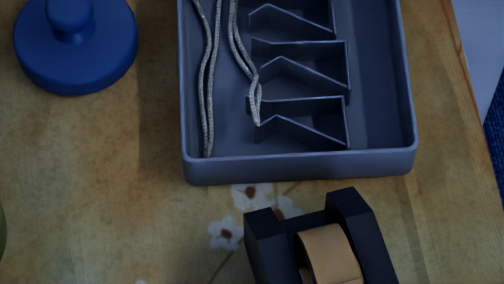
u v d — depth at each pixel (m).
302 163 0.579
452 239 0.583
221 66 0.628
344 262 0.499
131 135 0.612
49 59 0.613
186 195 0.595
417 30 0.642
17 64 0.633
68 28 0.600
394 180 0.599
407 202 0.593
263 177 0.590
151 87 0.626
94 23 0.621
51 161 0.605
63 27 0.599
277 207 0.592
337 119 0.613
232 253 0.580
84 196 0.595
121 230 0.586
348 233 0.525
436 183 0.598
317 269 0.498
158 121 0.616
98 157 0.606
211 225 0.587
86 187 0.598
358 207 0.534
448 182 0.598
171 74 0.629
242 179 0.591
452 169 0.602
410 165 0.590
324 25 0.641
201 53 0.632
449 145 0.608
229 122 0.612
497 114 1.473
